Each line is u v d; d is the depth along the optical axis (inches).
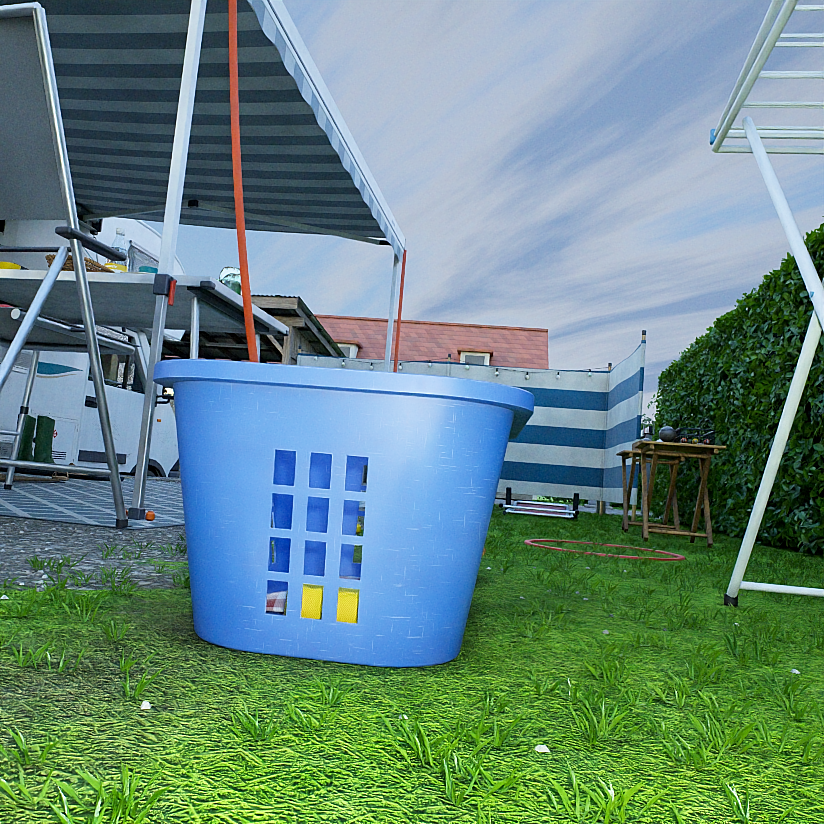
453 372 270.88
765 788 18.43
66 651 25.61
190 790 15.62
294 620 27.45
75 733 18.20
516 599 47.09
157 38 117.49
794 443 132.88
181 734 18.81
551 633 36.69
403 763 18.19
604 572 68.55
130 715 19.85
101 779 15.75
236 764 17.22
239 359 619.91
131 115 146.45
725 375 194.45
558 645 33.94
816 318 39.20
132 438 266.87
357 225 199.00
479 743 19.51
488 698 23.20
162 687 22.56
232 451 27.42
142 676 21.71
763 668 32.53
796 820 16.63
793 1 40.80
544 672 28.62
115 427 255.51
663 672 30.25
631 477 156.66
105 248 64.49
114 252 65.71
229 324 110.49
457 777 17.59
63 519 73.00
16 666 23.30
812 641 37.52
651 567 74.20
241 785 16.10
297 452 27.14
